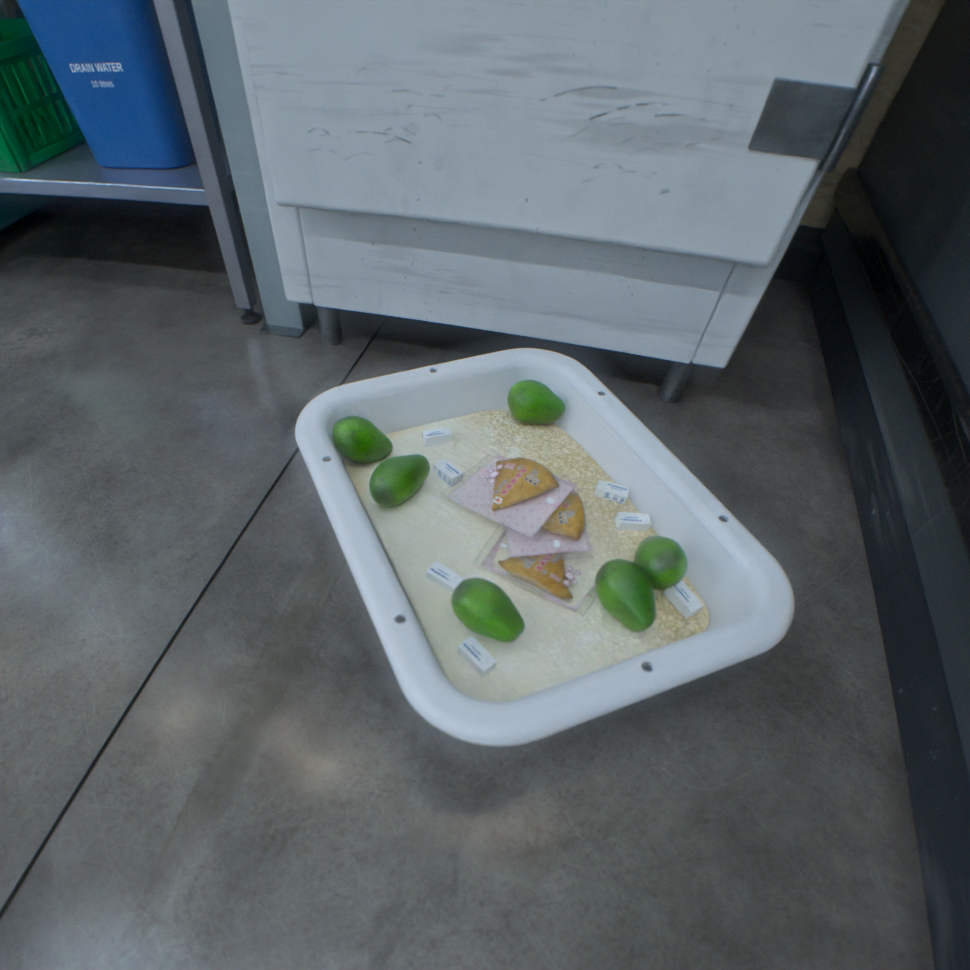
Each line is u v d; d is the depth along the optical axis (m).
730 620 0.532
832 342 0.970
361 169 0.669
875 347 0.771
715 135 0.545
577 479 0.663
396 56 0.563
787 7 0.451
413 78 0.576
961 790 0.486
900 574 0.647
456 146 0.621
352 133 0.637
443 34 0.537
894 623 0.636
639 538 0.615
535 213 0.658
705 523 0.565
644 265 0.717
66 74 0.811
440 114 0.598
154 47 0.776
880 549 0.697
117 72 0.798
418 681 0.457
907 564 0.638
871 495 0.745
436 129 0.612
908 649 0.602
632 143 0.572
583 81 0.539
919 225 0.720
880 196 0.849
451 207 0.679
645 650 0.539
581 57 0.524
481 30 0.527
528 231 0.679
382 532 0.619
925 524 0.587
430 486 0.658
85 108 0.852
